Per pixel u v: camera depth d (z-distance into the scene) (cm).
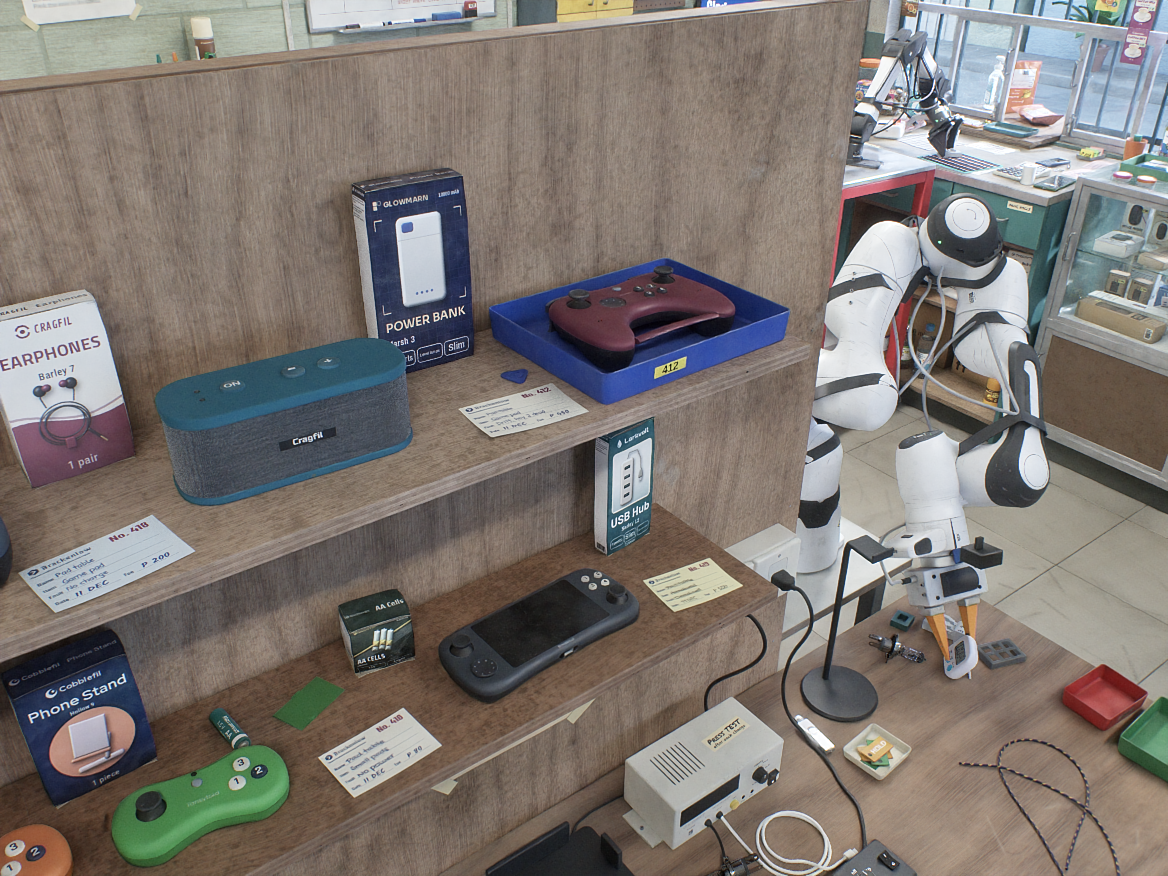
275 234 76.8
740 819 129.6
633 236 99.1
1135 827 128.8
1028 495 146.4
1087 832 128.1
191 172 71.2
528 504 105.7
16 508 67.0
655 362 80.7
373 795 81.1
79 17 287.5
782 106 104.2
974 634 154.2
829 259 119.5
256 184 74.4
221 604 87.7
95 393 68.9
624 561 108.0
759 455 127.3
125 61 299.6
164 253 72.4
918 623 162.7
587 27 86.8
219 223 73.9
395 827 114.2
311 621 94.5
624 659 94.9
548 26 87.1
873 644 154.2
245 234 75.4
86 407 68.9
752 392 121.1
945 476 150.1
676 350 81.7
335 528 66.6
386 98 77.7
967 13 378.6
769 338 88.9
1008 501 147.4
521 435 75.6
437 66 79.2
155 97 67.8
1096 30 343.2
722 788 126.0
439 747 85.5
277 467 68.4
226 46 314.9
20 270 67.2
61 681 75.6
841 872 119.0
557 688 91.6
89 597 58.6
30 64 285.5
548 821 129.2
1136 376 313.9
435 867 121.8
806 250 116.2
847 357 156.4
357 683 92.0
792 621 163.0
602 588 100.3
